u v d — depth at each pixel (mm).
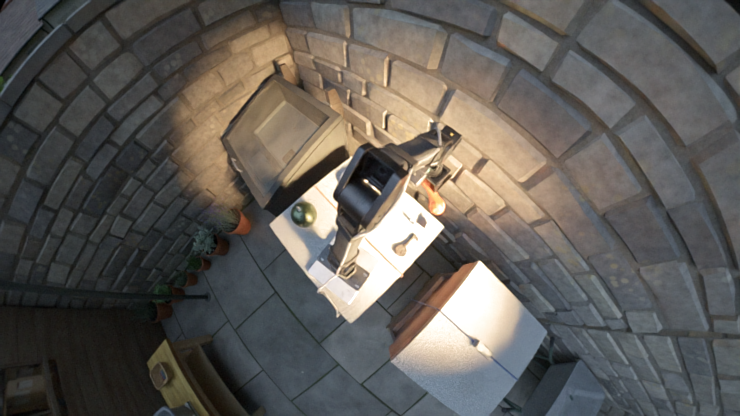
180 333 1145
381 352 1244
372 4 411
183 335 1145
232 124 1010
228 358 1133
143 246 860
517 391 1058
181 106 651
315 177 940
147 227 834
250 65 807
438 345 550
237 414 812
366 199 288
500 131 472
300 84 1195
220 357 1125
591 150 283
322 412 1035
